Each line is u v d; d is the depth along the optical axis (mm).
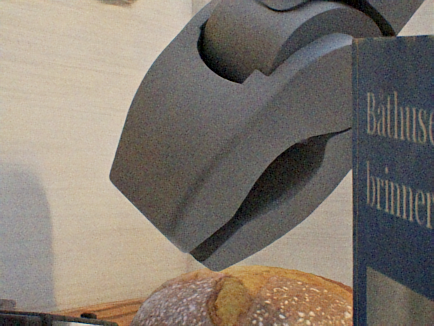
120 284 1012
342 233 1055
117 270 1008
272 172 542
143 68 1048
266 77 504
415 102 293
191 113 519
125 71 1020
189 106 522
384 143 316
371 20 523
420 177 291
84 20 962
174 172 515
